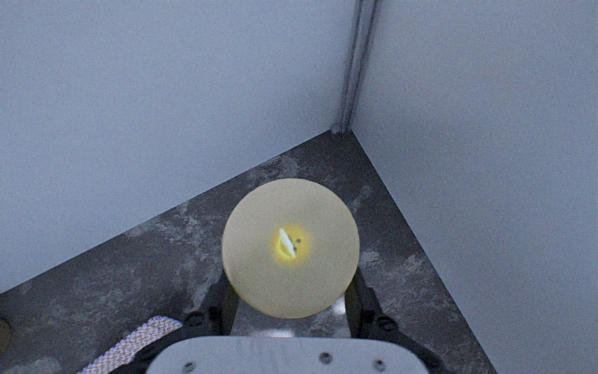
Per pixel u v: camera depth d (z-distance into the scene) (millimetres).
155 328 423
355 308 149
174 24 217
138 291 516
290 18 263
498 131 216
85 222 436
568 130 167
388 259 495
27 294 531
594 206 174
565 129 168
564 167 180
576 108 157
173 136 343
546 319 269
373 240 504
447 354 456
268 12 246
